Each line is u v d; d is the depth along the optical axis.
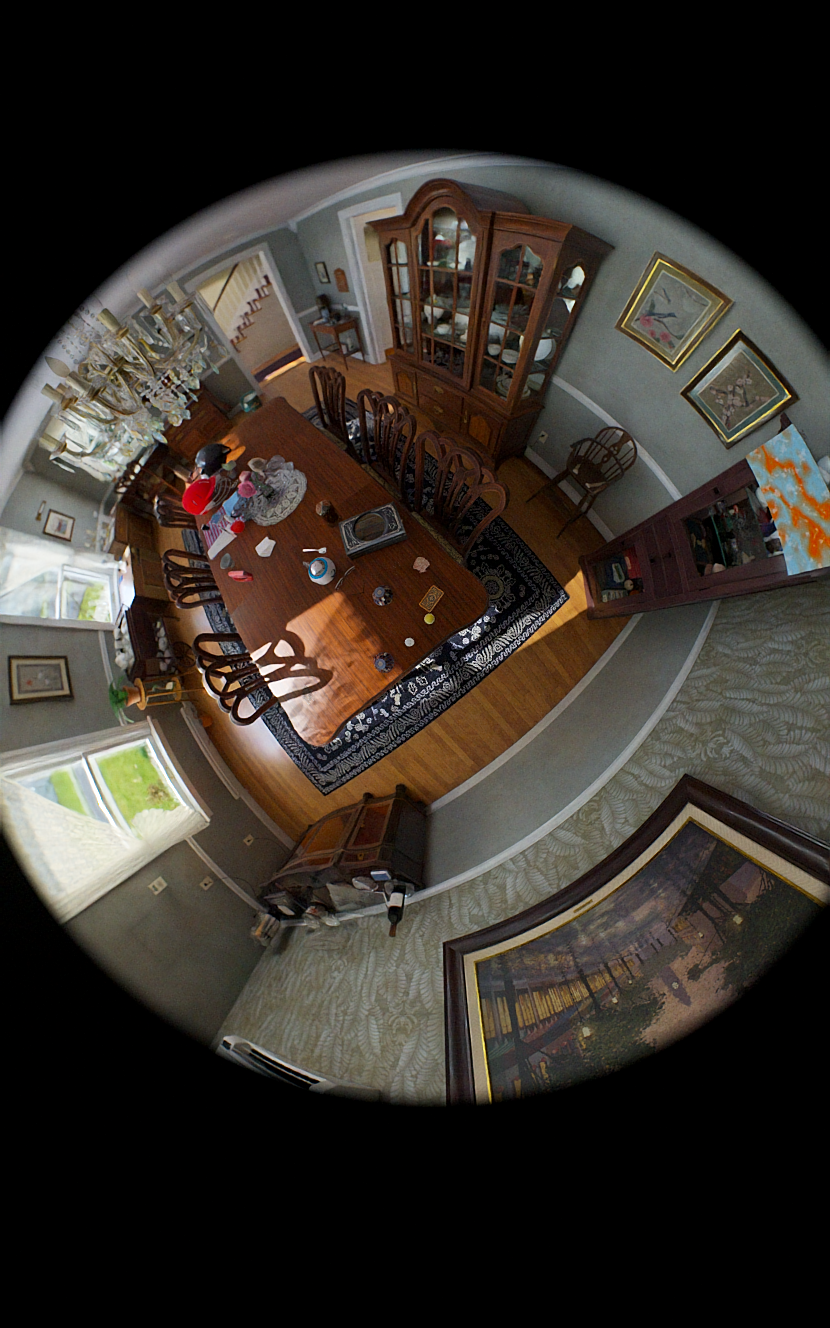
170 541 1.836
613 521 1.598
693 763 0.488
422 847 1.151
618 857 0.421
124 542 1.215
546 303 0.370
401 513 1.016
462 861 0.914
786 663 0.283
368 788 1.683
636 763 0.741
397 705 1.723
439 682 1.734
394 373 1.467
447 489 1.827
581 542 1.807
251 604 0.992
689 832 0.302
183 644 1.630
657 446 0.808
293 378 1.999
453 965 0.304
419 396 1.585
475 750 1.706
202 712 1.710
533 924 0.372
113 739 0.652
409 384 1.507
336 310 1.198
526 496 1.831
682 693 0.781
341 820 1.364
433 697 1.727
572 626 1.762
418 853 1.073
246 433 1.075
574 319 0.471
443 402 1.475
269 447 1.057
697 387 0.331
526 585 1.777
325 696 0.967
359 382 1.954
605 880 0.381
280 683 0.969
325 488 1.028
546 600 1.770
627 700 1.124
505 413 1.217
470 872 0.802
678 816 0.377
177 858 0.557
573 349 0.681
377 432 1.063
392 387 1.937
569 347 0.684
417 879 0.831
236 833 1.189
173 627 1.765
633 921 0.192
